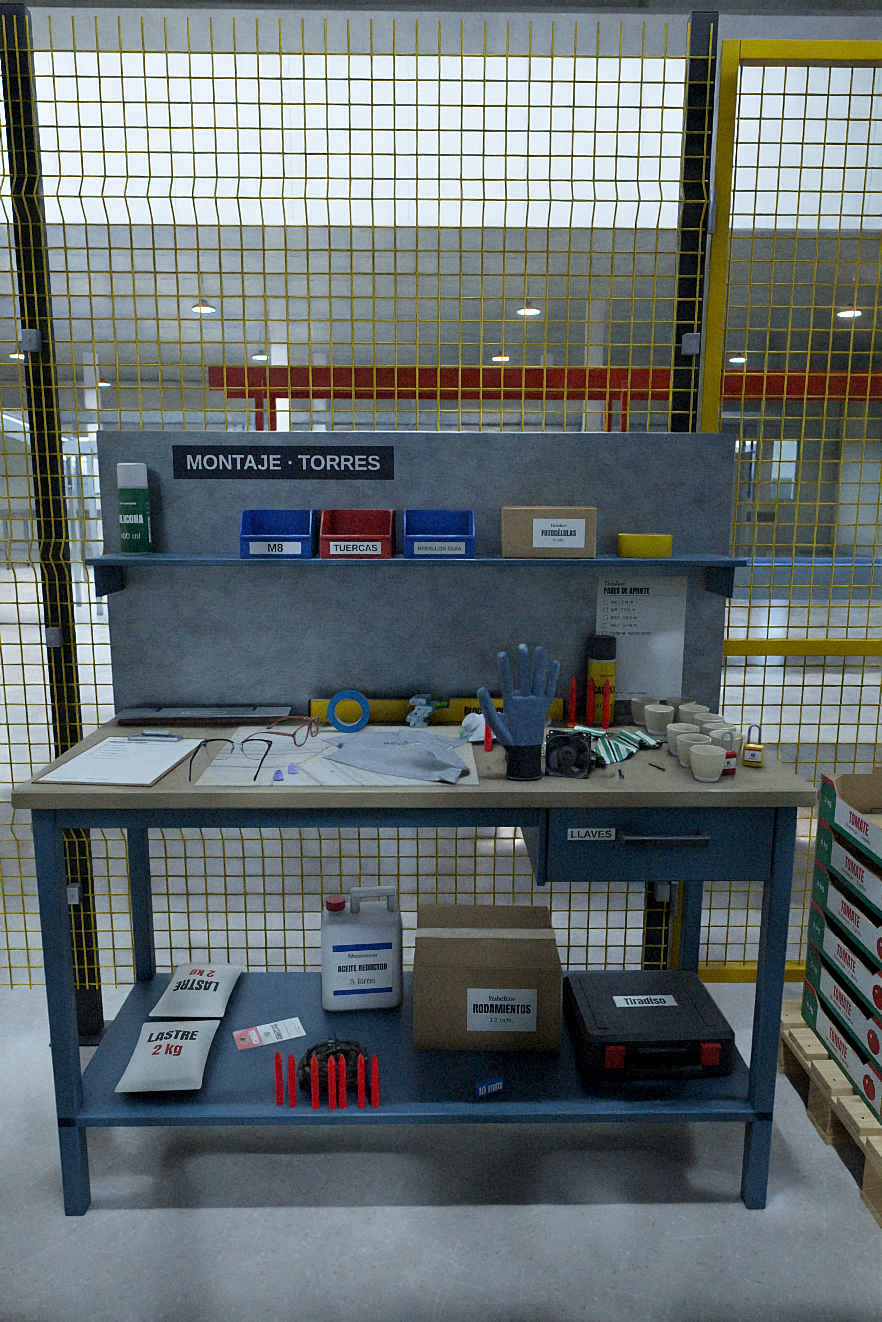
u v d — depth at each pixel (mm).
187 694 2143
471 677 2147
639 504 2077
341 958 2078
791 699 6346
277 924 3023
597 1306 1607
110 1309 1598
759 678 7062
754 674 7217
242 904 3169
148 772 1700
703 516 2085
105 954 2824
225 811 1655
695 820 1665
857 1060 1960
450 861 3543
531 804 1625
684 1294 1632
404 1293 1632
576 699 2161
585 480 2065
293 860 3548
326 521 1992
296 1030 2042
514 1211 1819
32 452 2107
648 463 2061
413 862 3532
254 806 1617
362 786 1636
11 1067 2269
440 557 1924
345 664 2136
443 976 1939
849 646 2224
